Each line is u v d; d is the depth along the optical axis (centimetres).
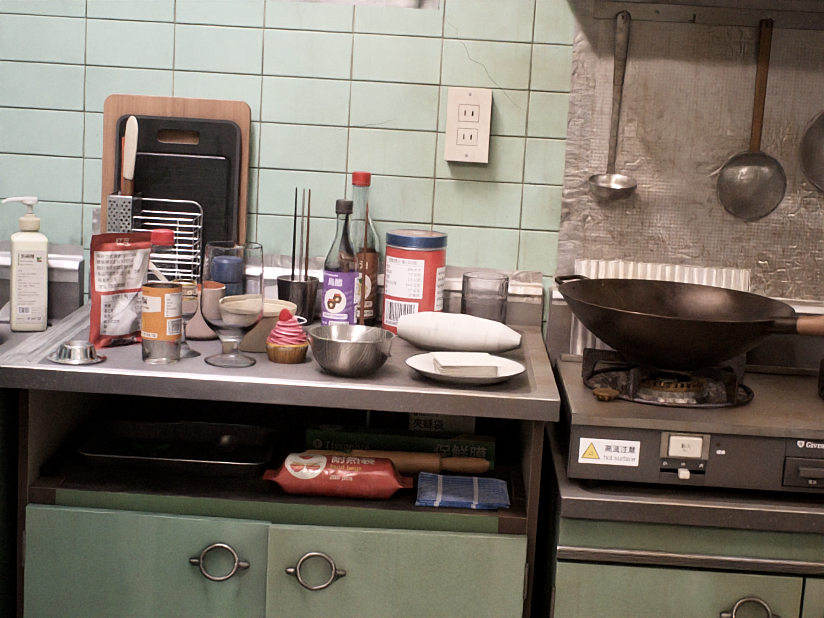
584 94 255.2
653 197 257.7
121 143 253.0
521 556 217.5
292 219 260.7
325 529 216.0
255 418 265.8
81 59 257.3
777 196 257.3
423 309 248.0
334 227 260.7
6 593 228.4
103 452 241.4
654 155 256.8
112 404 266.2
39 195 261.5
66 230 262.4
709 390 237.7
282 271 261.4
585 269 257.1
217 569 219.4
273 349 223.5
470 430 257.0
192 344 234.3
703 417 215.6
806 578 214.7
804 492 221.5
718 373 224.9
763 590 215.2
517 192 258.7
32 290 252.4
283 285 252.8
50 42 256.9
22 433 218.9
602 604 216.3
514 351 243.1
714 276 256.3
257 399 210.3
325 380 214.4
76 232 262.4
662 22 252.9
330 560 215.6
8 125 259.6
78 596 220.8
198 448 246.9
